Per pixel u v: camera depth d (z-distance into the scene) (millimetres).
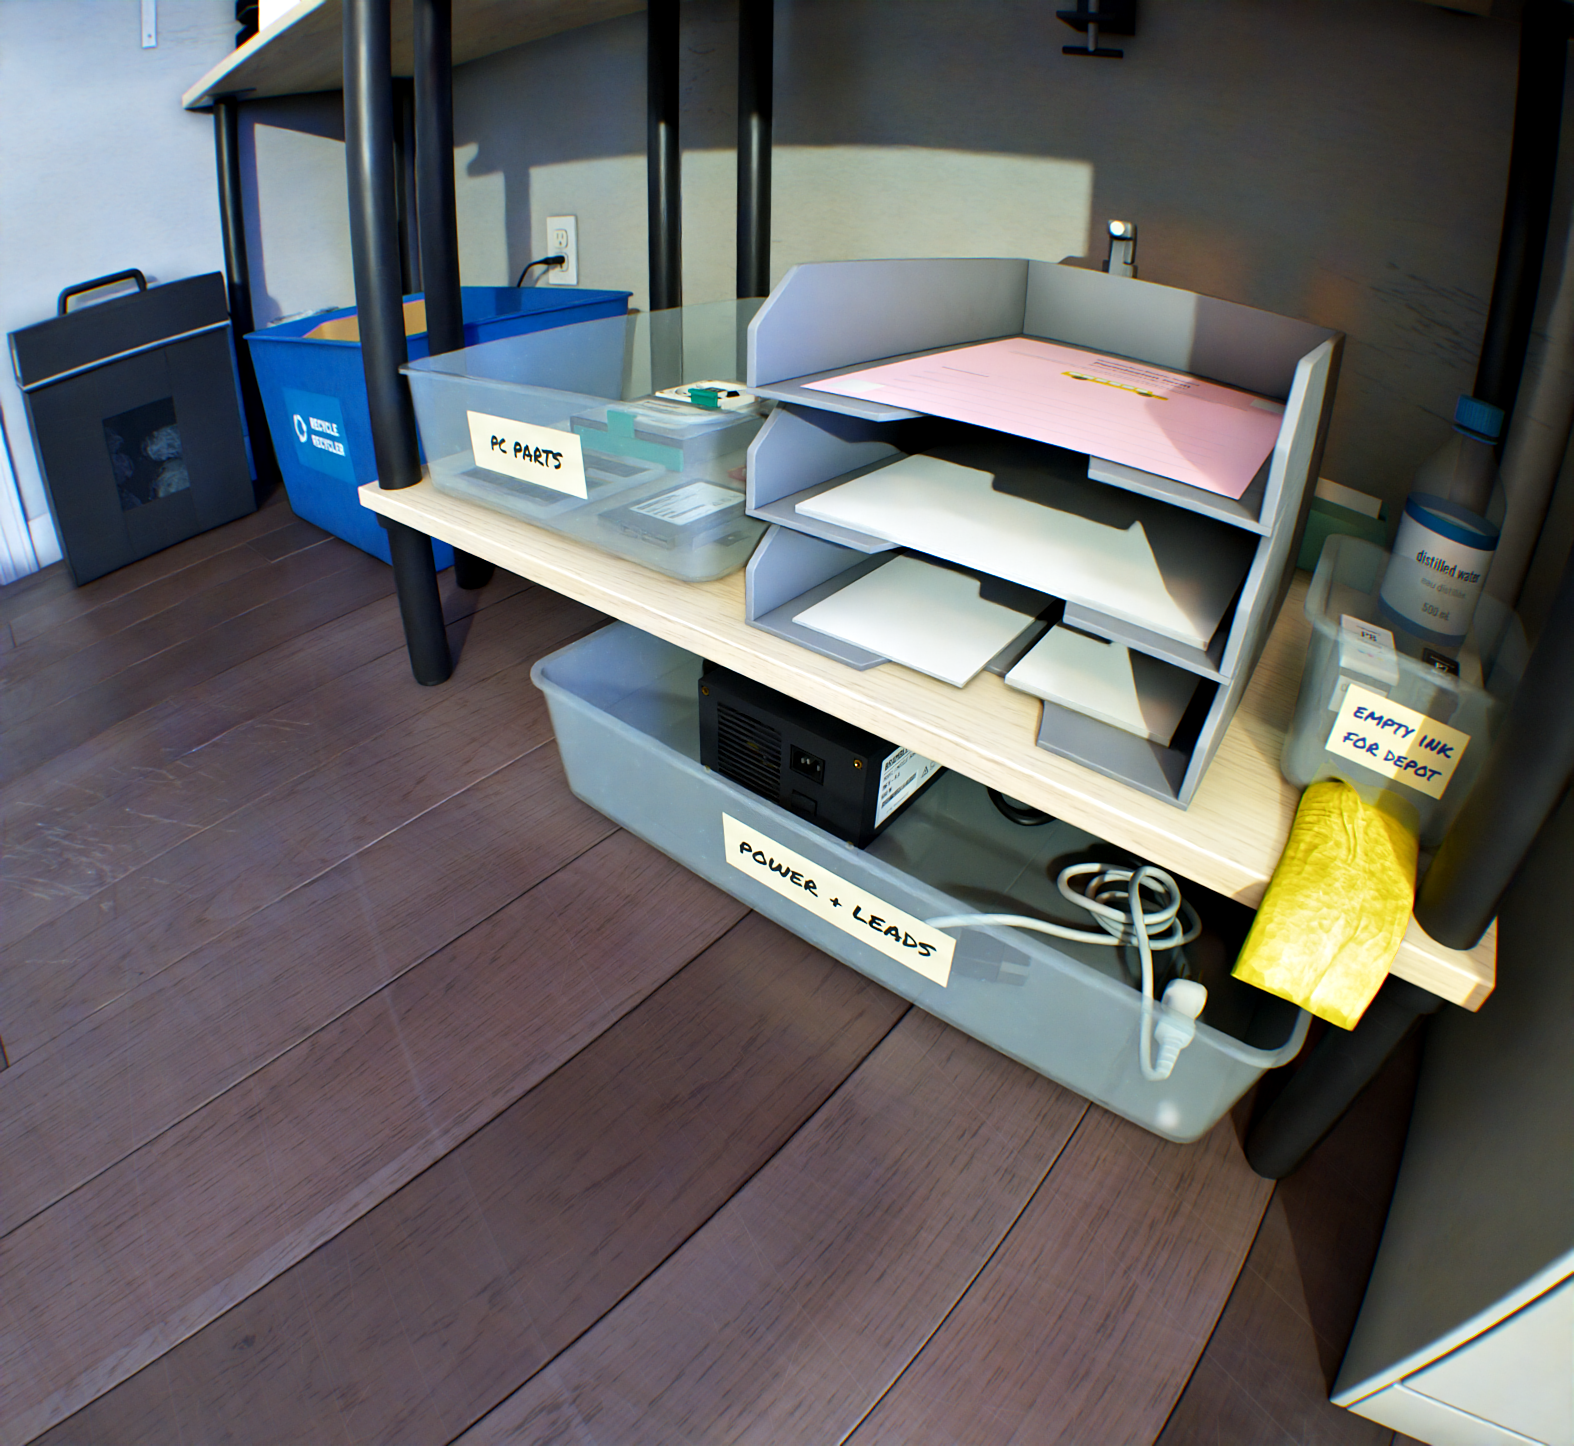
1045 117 714
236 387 1316
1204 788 366
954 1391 306
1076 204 743
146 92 925
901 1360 322
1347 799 319
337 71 1022
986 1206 392
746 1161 420
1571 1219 172
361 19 472
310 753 714
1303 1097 351
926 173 829
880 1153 423
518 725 755
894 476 486
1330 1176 374
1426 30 427
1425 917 280
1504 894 251
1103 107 671
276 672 829
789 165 930
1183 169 654
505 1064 467
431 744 729
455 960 531
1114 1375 302
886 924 482
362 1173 394
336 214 1317
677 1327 338
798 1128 439
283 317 1215
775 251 1003
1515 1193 222
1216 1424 269
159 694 791
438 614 779
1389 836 316
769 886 543
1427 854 319
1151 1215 375
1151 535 428
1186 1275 342
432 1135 421
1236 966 302
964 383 439
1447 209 501
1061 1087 453
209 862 589
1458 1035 382
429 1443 273
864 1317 343
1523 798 232
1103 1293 341
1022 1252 367
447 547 1017
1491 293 507
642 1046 483
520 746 729
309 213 1274
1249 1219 362
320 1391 285
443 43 649
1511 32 374
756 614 483
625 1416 297
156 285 971
